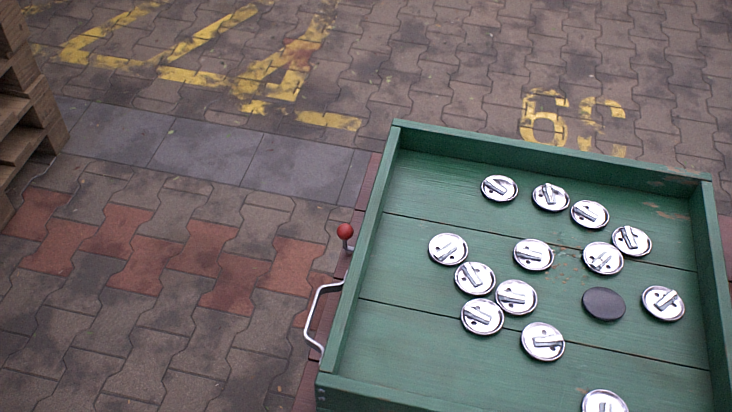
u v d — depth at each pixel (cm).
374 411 79.9
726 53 277.9
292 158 229.9
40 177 220.1
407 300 91.7
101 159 226.4
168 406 170.4
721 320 85.7
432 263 96.0
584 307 91.4
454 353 86.7
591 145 238.9
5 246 201.5
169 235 206.1
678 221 102.7
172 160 227.2
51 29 273.2
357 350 86.5
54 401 170.4
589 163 104.5
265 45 270.9
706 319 90.1
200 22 279.9
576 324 90.1
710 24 291.5
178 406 170.5
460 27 284.1
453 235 98.5
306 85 255.4
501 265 96.2
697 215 100.4
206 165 226.3
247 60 264.2
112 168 223.8
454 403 77.0
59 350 179.6
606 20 290.8
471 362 85.9
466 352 86.8
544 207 102.6
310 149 232.9
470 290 92.6
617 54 275.0
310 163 228.6
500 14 291.2
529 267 95.3
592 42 279.8
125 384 173.9
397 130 106.7
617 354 87.4
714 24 291.6
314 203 216.6
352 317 88.8
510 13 292.0
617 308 90.8
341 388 77.7
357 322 89.2
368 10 290.0
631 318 91.1
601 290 93.1
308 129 239.5
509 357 86.6
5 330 183.1
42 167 223.1
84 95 247.4
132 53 264.8
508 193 104.6
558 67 268.0
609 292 92.9
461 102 251.9
